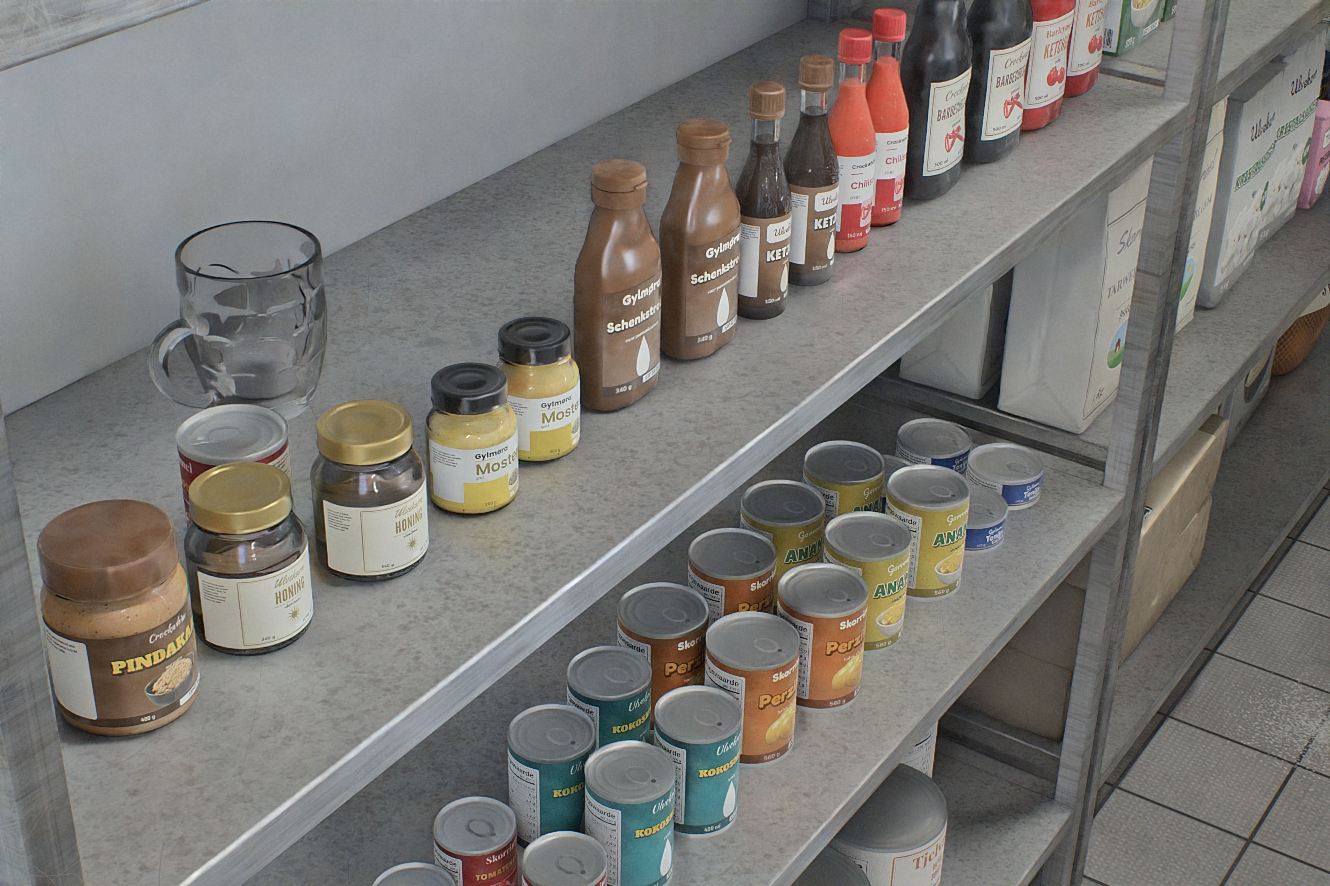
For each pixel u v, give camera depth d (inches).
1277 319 102.73
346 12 61.71
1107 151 73.49
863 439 90.97
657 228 66.54
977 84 70.63
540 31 70.63
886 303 61.94
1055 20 73.00
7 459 31.59
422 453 53.34
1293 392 134.24
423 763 70.29
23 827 34.45
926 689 74.67
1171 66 78.03
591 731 65.46
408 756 70.61
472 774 69.83
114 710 42.03
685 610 71.23
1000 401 93.30
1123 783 111.64
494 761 70.47
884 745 71.72
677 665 70.48
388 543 47.31
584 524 50.43
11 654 32.95
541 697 73.74
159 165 56.96
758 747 69.99
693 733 65.45
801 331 60.13
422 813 67.98
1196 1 76.36
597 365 54.61
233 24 57.76
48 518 50.14
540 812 65.12
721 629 70.30
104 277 56.46
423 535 48.23
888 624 76.08
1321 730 116.20
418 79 65.67
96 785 41.27
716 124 56.06
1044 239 68.91
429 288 62.17
